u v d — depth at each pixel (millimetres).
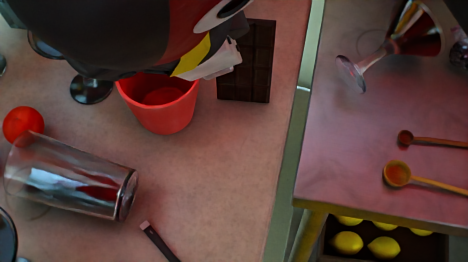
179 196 691
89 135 737
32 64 801
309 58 1608
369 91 769
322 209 704
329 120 745
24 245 657
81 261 647
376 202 683
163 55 267
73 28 200
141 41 219
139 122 747
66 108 760
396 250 1184
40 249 655
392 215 676
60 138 735
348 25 832
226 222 673
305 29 832
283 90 771
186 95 653
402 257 1219
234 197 690
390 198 686
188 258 650
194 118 749
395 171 702
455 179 697
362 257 1221
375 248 1190
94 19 198
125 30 207
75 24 198
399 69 789
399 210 677
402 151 720
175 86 761
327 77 782
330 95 766
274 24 612
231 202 686
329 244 1239
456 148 721
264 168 710
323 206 695
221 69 441
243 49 656
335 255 1225
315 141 729
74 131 740
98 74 321
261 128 740
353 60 797
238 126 742
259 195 691
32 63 802
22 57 808
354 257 1222
